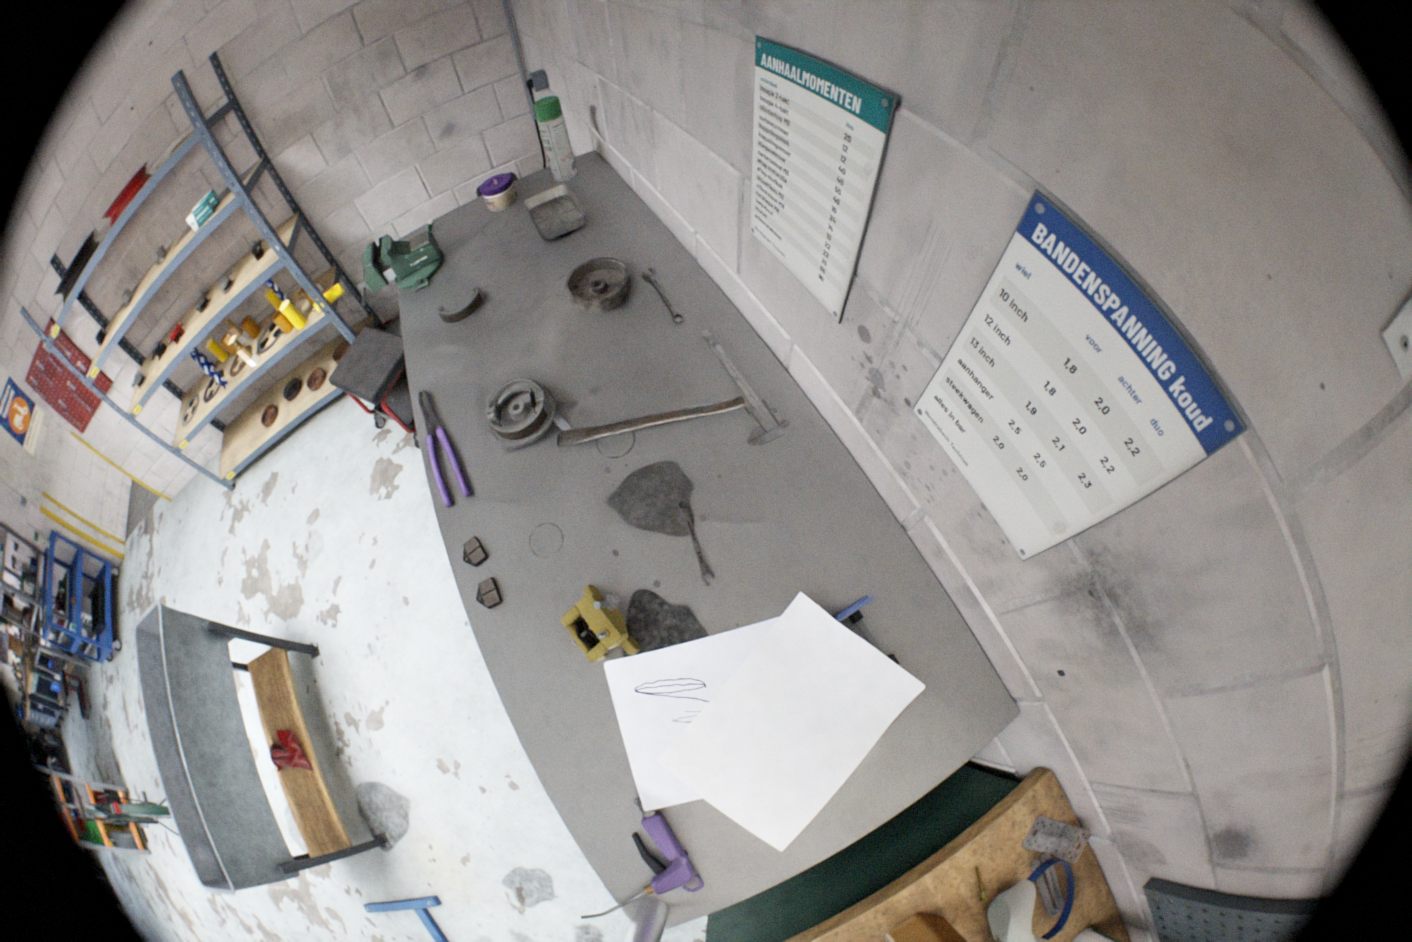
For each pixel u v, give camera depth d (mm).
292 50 692
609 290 845
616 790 499
